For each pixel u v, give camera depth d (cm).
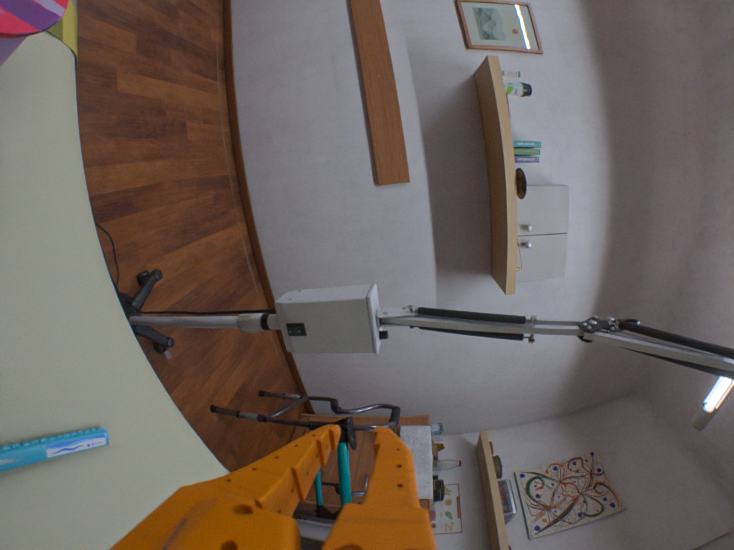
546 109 104.0
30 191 8.9
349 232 142.5
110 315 17.3
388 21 97.2
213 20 90.3
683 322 111.2
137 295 62.5
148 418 18.7
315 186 135.3
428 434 153.6
